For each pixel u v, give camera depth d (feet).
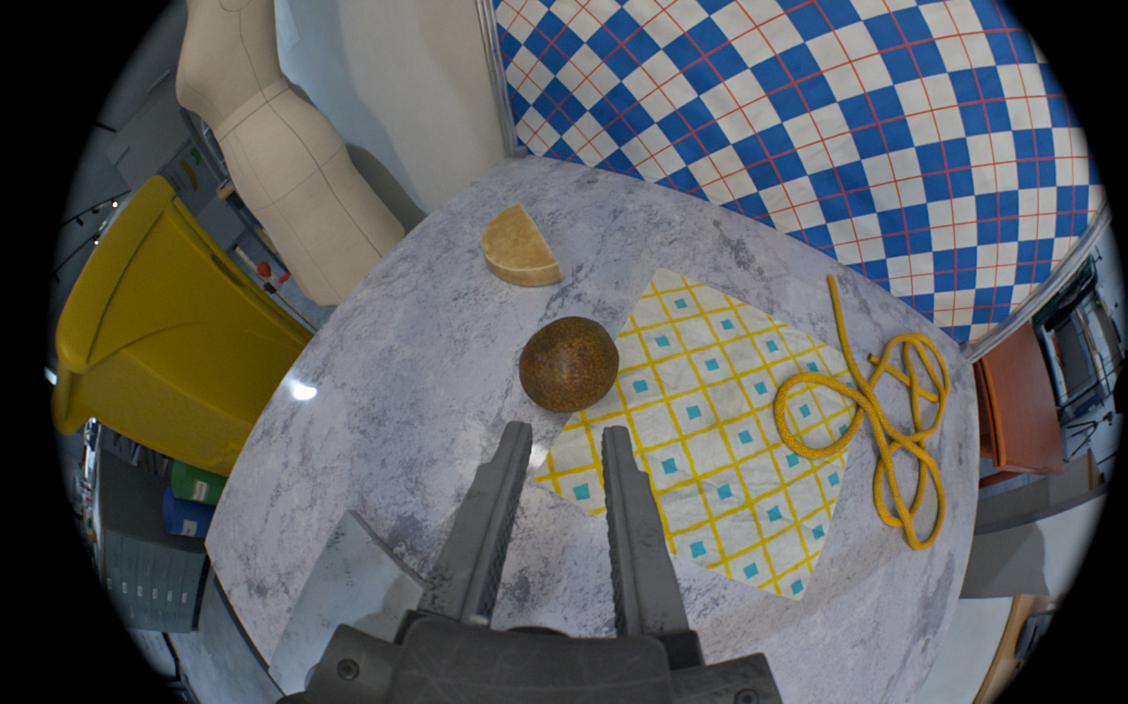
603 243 1.204
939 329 0.944
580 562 0.670
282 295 2.468
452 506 0.743
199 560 1.792
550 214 1.314
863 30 0.377
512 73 1.196
